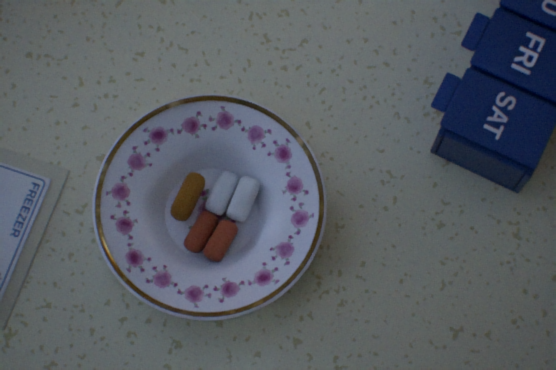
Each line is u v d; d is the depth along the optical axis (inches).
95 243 18.79
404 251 18.79
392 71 19.75
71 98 19.55
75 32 19.92
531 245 18.83
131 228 18.11
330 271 18.68
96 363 18.20
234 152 18.68
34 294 18.52
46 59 19.77
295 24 20.00
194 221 18.65
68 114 19.46
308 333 18.37
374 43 19.90
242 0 20.13
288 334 18.36
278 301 18.52
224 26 19.98
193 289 17.80
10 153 19.20
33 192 18.95
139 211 18.27
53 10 20.05
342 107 19.54
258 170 18.60
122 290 18.55
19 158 19.17
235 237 18.57
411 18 20.05
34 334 18.33
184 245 18.34
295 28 19.98
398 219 18.95
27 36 19.89
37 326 18.37
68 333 18.34
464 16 20.07
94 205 18.03
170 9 20.07
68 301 18.49
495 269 18.71
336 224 18.92
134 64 19.75
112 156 18.29
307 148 18.34
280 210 18.30
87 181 19.11
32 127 19.39
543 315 18.48
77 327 18.37
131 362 18.20
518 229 18.91
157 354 18.25
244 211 18.39
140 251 18.00
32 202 18.90
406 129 19.43
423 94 19.62
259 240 18.33
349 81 19.69
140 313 18.44
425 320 18.44
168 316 18.43
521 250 18.81
